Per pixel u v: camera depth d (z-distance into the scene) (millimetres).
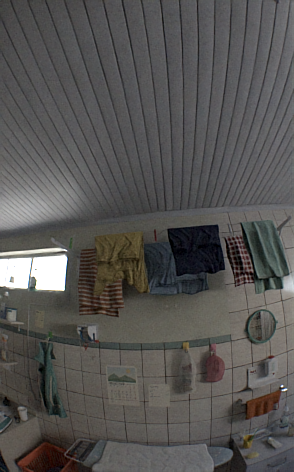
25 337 1104
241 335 973
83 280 1087
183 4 209
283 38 230
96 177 999
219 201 1290
